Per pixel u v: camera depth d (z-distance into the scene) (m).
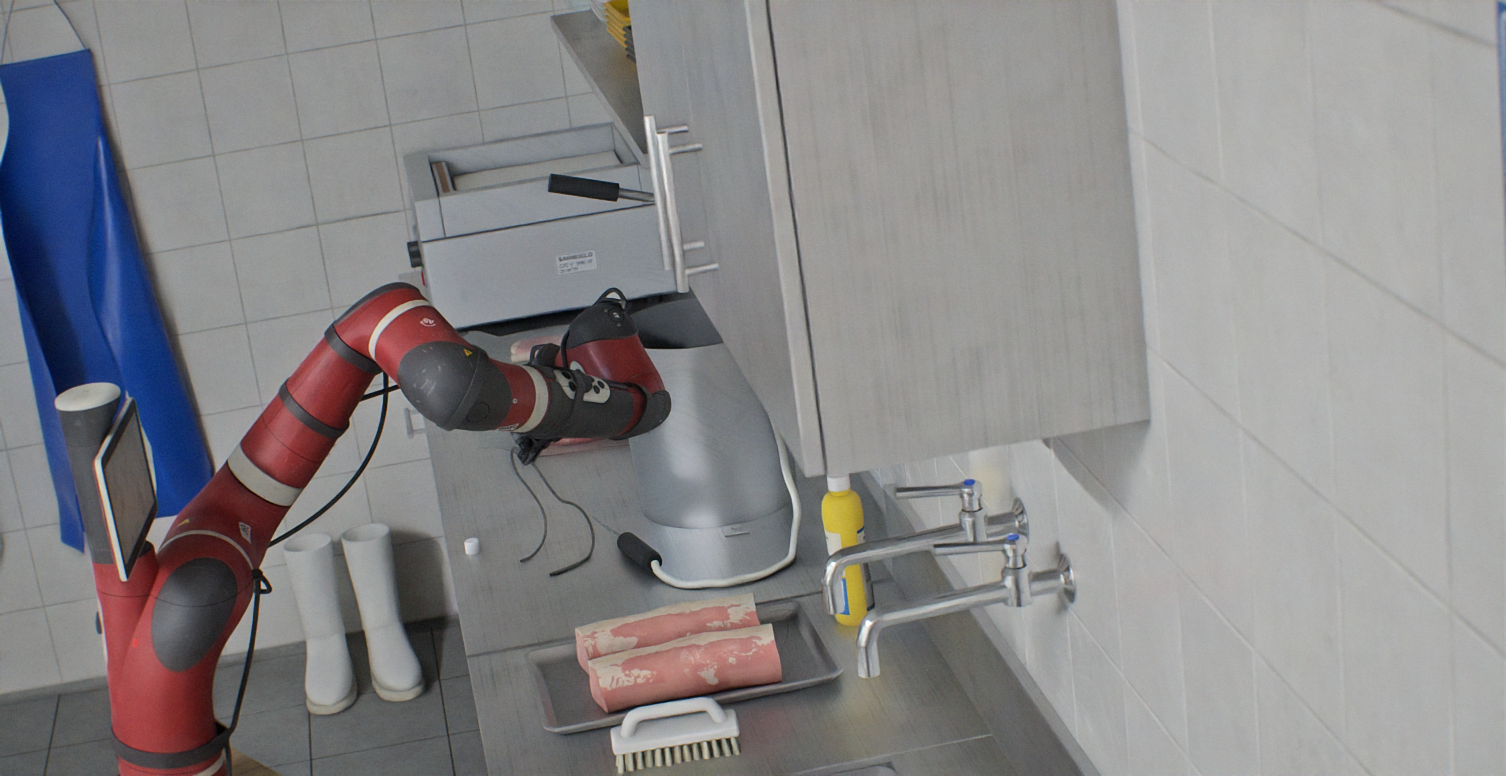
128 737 3.170
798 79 2.118
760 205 2.210
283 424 3.264
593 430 3.379
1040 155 2.176
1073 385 2.248
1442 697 1.689
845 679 3.353
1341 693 1.892
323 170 5.637
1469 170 1.498
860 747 3.158
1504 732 1.591
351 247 5.704
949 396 2.230
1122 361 2.249
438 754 5.344
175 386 5.656
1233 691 2.167
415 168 5.267
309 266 5.700
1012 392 2.240
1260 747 2.119
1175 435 2.208
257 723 5.601
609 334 3.522
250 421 5.786
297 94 5.574
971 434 2.245
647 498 3.980
